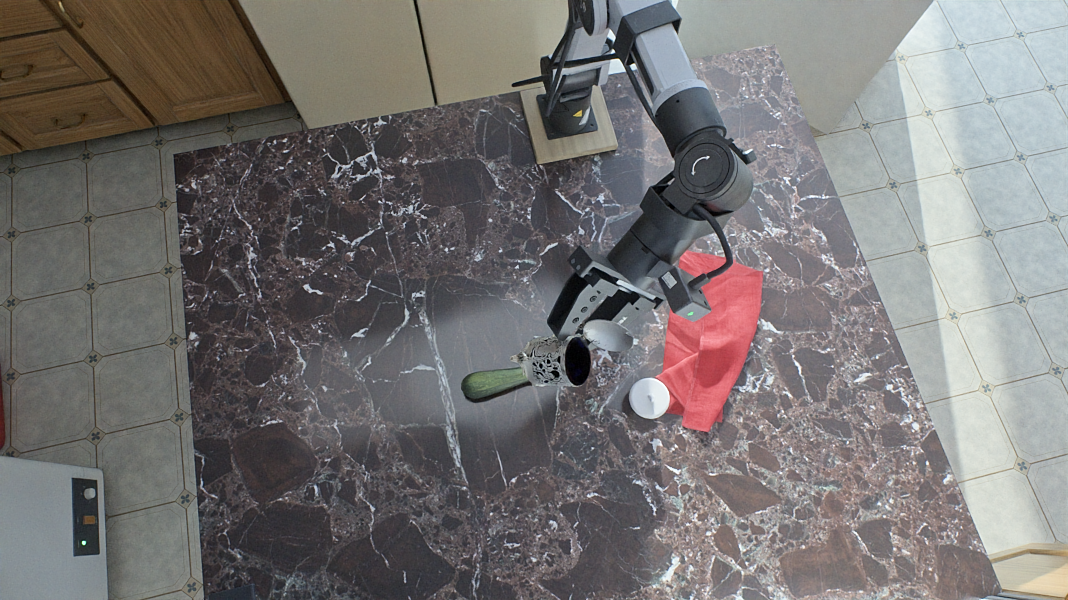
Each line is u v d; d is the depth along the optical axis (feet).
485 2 5.328
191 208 3.532
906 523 3.090
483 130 3.717
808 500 3.115
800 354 3.339
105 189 6.718
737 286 3.438
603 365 3.302
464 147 3.680
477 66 6.035
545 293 3.417
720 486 3.127
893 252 6.659
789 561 3.028
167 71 5.878
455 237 3.507
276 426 3.178
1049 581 4.214
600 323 2.243
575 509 3.082
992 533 5.821
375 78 5.862
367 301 3.385
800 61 6.254
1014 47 7.489
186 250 3.455
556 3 5.526
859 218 6.772
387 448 3.154
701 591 2.981
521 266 3.462
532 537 3.040
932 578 3.016
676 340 3.342
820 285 3.459
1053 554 4.952
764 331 3.374
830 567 3.023
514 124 3.733
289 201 3.555
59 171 6.773
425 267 3.450
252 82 6.251
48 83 5.681
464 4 5.295
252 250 3.462
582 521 3.066
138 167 6.804
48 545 4.870
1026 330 6.423
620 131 3.731
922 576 3.018
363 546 3.014
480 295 3.407
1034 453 6.049
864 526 3.082
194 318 3.340
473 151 3.673
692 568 3.011
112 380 6.105
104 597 5.368
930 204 6.838
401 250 3.478
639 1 2.223
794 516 3.091
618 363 3.307
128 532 5.693
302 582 2.962
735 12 6.217
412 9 5.222
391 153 3.660
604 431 3.199
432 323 3.355
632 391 3.113
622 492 3.110
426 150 3.670
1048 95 7.291
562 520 3.066
